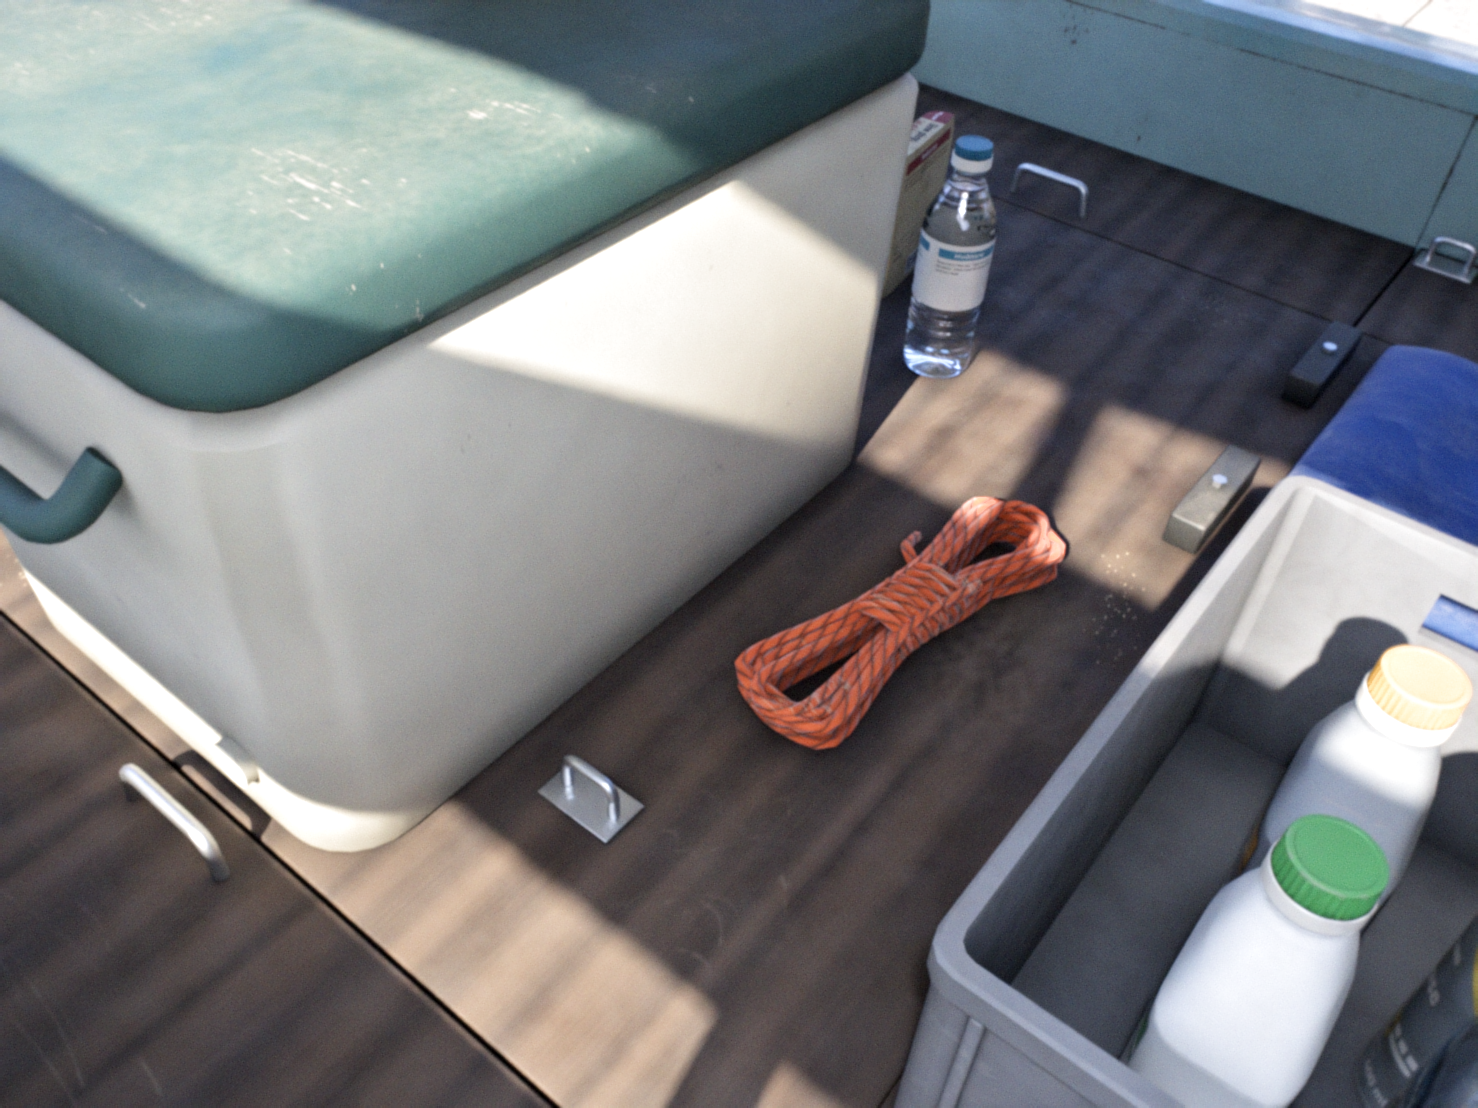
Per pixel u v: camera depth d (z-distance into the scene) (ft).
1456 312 4.204
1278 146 4.678
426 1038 2.212
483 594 2.324
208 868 2.444
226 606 1.983
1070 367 3.864
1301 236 4.555
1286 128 4.627
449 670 2.355
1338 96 4.461
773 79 2.290
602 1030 2.236
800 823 2.579
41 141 1.880
